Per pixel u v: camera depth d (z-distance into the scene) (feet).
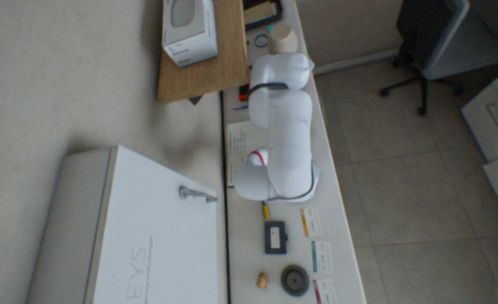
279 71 1.460
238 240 2.828
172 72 1.896
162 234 1.191
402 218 4.935
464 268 4.371
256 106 1.382
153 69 1.939
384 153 5.512
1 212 0.820
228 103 3.639
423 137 5.404
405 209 4.980
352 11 5.020
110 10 1.548
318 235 2.605
